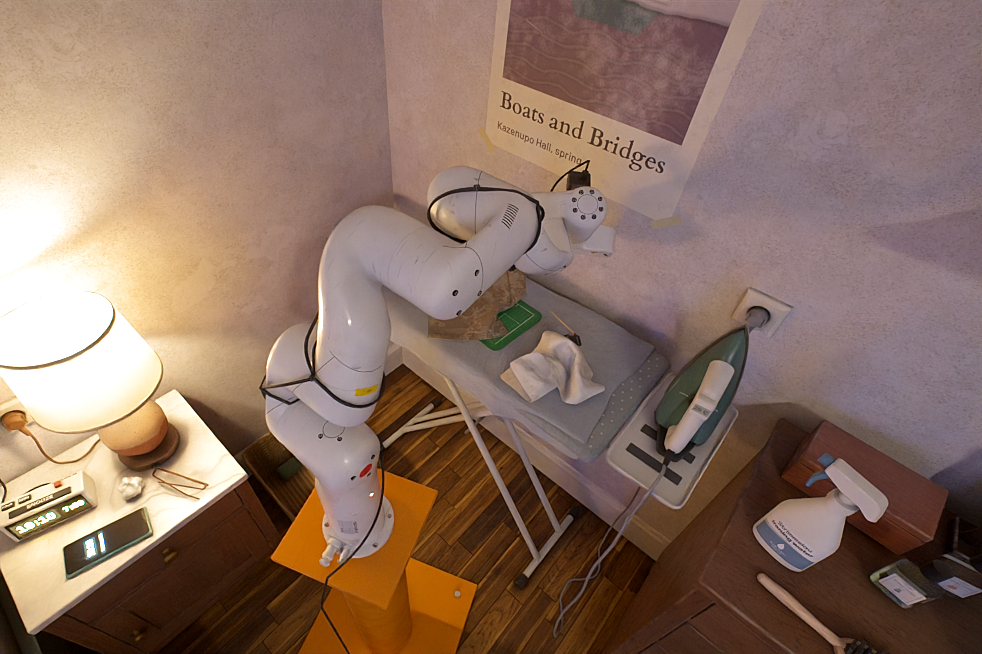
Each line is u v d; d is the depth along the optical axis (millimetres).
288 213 1326
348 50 1209
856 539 837
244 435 1657
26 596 952
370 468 663
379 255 526
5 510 1000
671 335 1133
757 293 933
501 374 1040
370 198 1530
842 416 954
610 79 922
